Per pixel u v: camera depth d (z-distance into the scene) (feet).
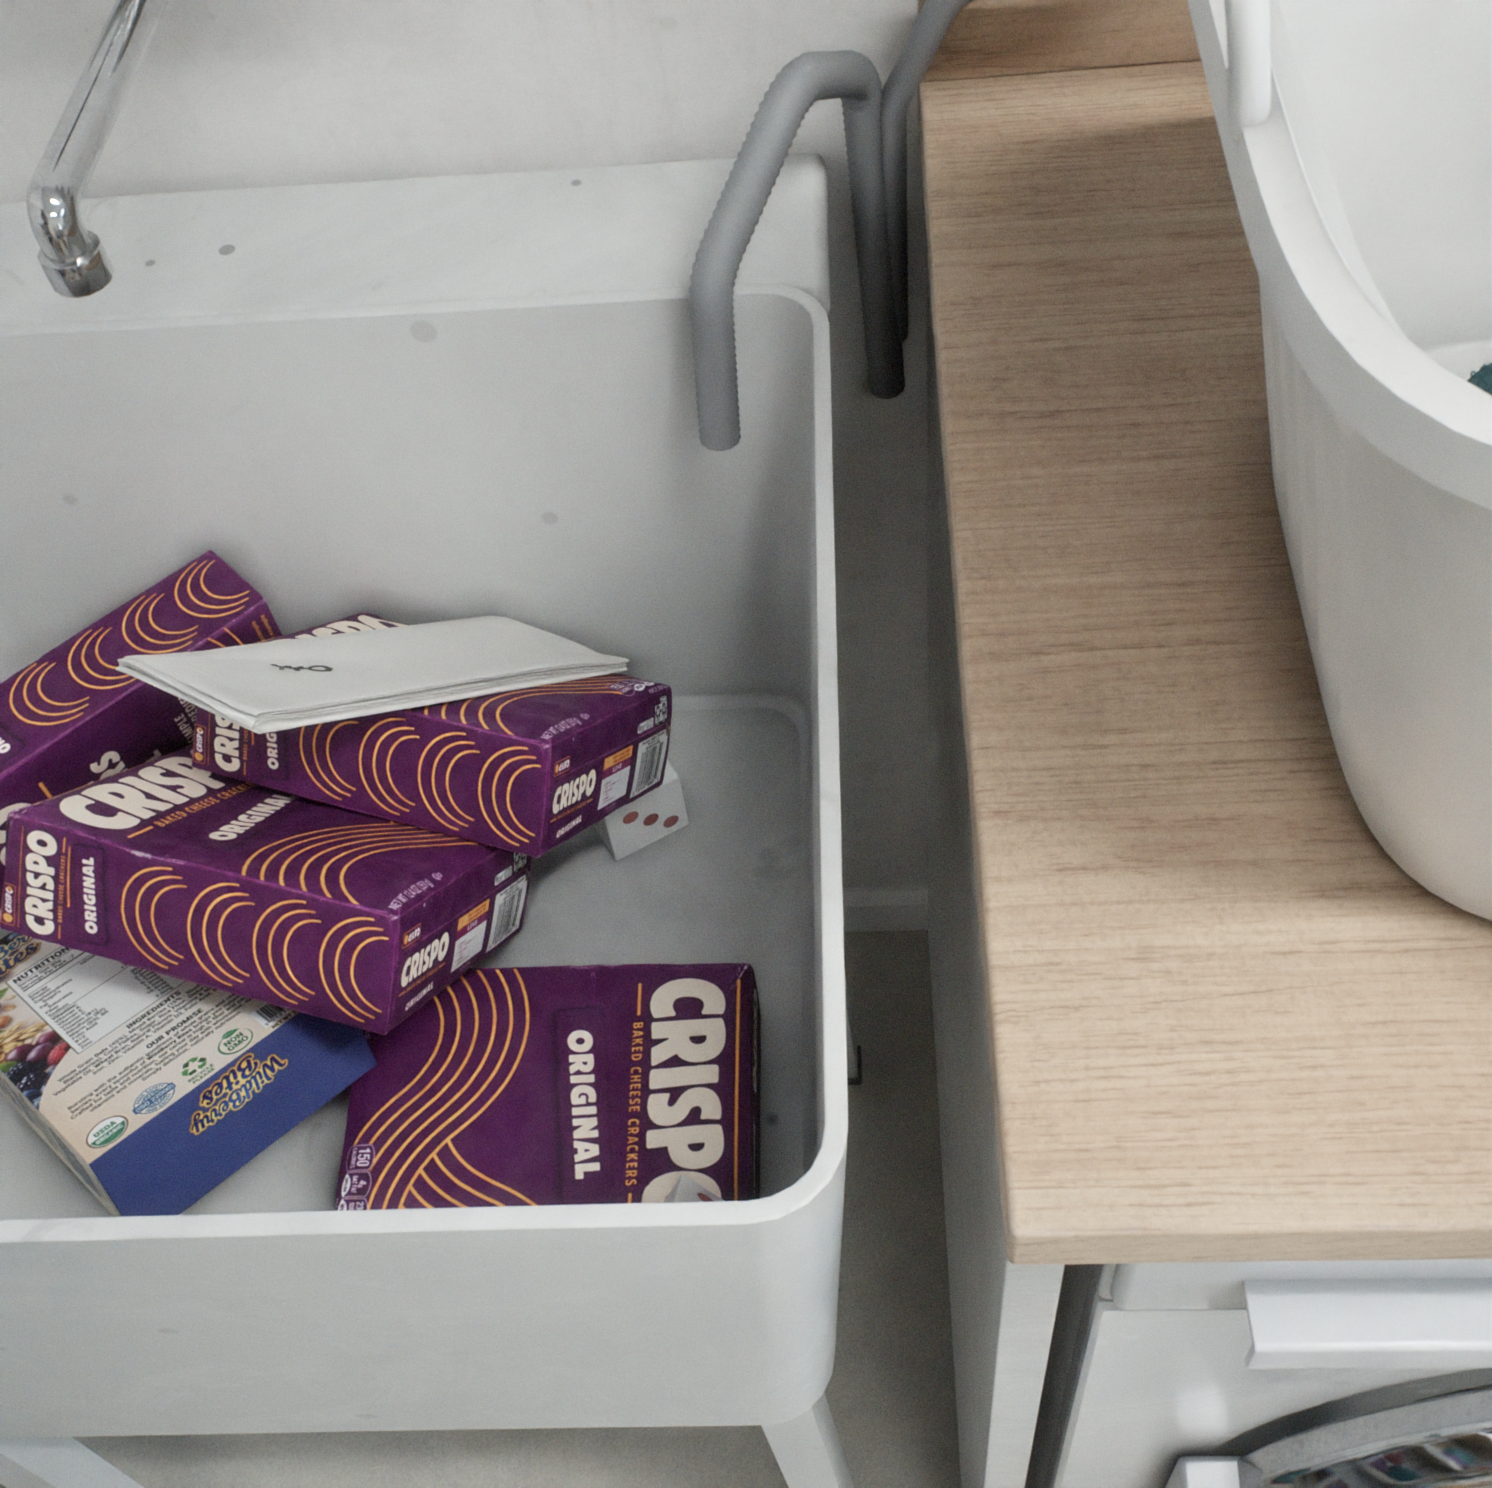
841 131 3.050
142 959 2.677
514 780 2.768
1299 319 1.255
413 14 2.880
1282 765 2.008
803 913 3.267
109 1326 2.258
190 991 2.829
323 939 2.577
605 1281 2.072
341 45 2.927
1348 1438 2.560
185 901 2.628
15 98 3.020
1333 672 1.892
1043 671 2.120
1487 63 2.073
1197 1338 2.344
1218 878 1.926
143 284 2.943
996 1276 2.278
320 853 2.704
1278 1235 1.697
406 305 2.853
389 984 2.561
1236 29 1.303
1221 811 1.978
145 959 2.676
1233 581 2.180
